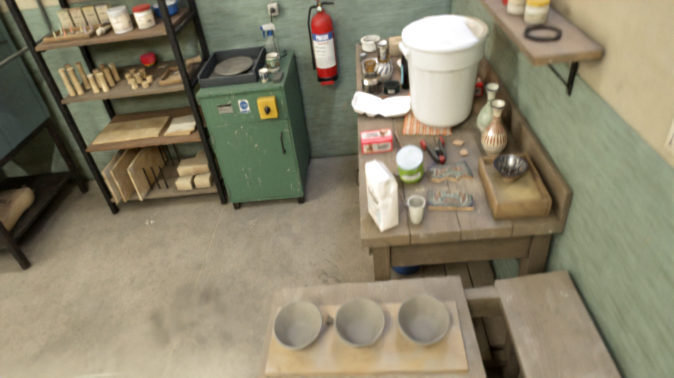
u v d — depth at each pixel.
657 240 0.843
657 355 0.867
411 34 1.620
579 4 1.089
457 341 1.069
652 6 0.817
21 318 2.377
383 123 1.805
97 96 2.521
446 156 1.533
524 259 1.422
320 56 2.658
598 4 1.002
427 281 1.245
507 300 1.196
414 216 1.290
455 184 1.434
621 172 0.949
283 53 2.753
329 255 2.460
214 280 2.420
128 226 2.898
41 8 2.667
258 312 2.209
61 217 3.075
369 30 2.726
